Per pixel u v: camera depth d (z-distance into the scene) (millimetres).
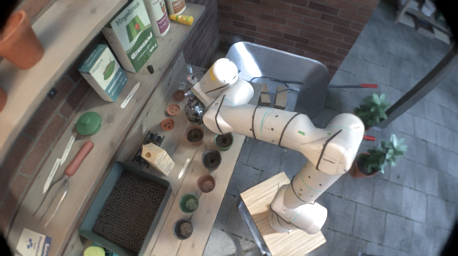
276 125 581
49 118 619
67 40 430
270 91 1927
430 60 2585
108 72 663
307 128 543
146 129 1193
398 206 1790
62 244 542
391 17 2955
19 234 540
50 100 604
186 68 1381
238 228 1745
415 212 1758
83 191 604
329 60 1741
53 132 649
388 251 1630
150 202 966
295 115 568
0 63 414
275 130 583
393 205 1796
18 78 388
